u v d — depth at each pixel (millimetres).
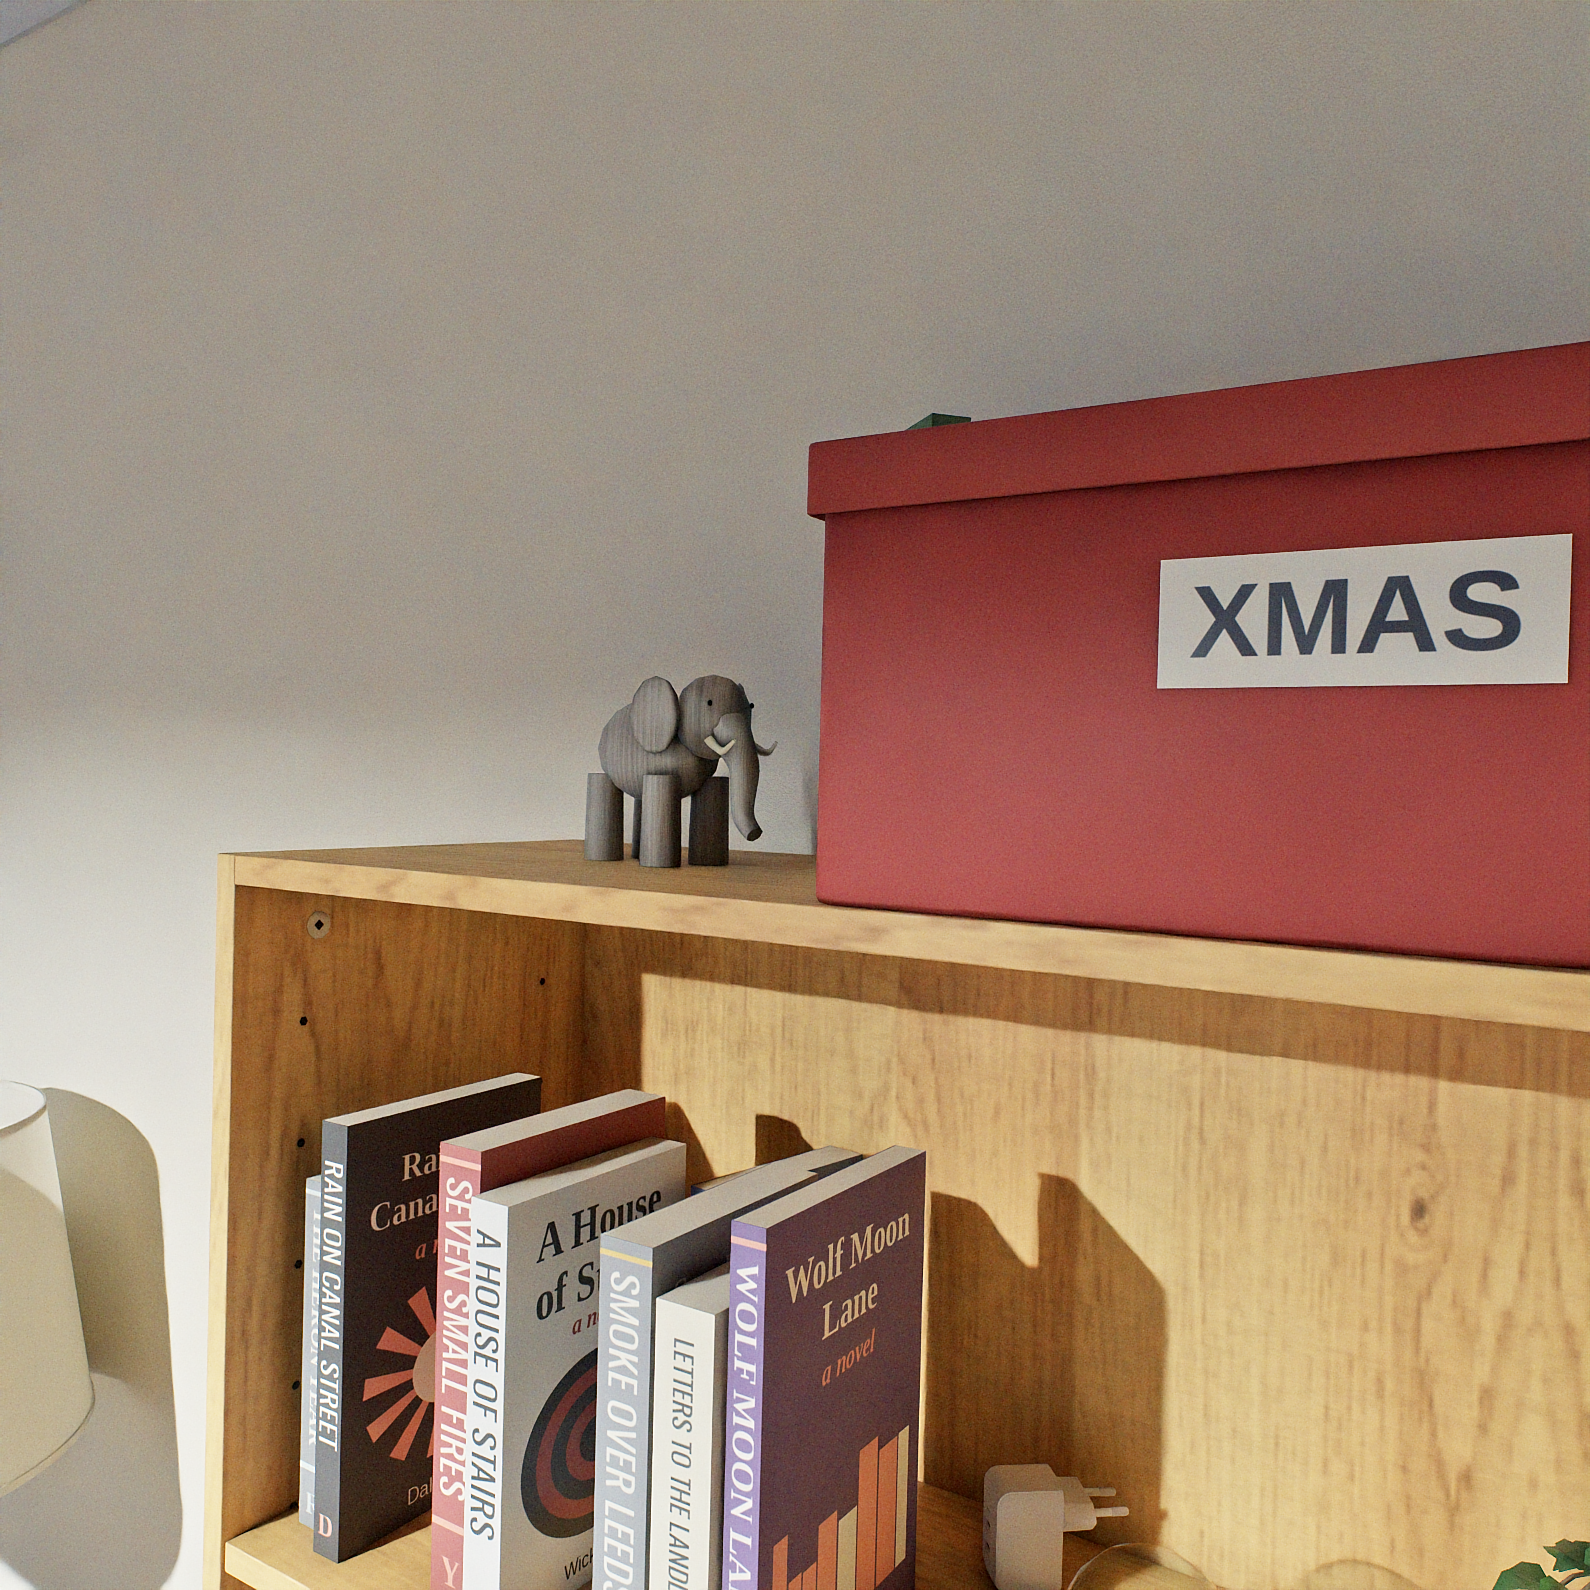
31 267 1301
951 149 754
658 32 871
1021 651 434
